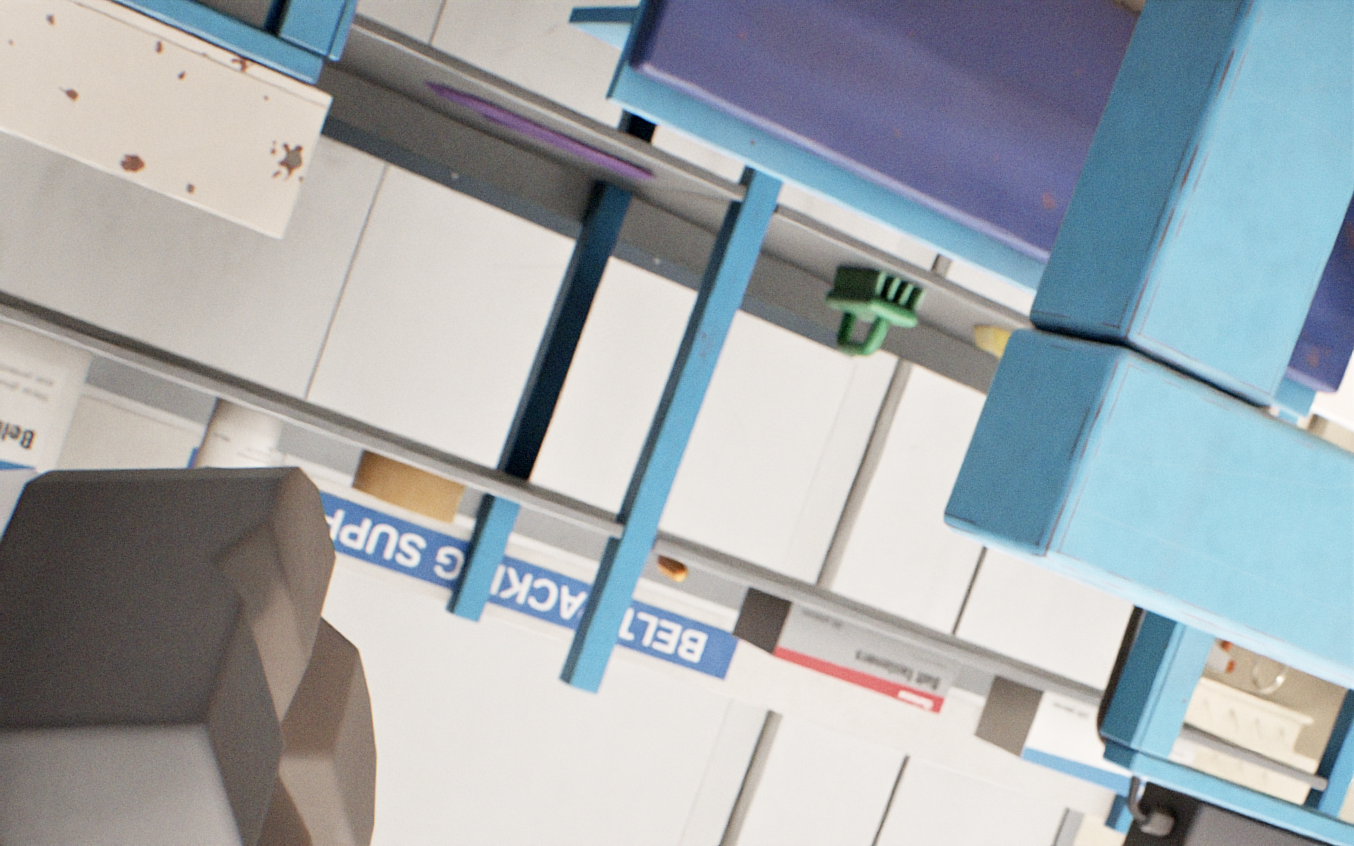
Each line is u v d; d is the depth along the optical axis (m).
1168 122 0.450
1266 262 0.454
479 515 2.966
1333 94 0.451
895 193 0.822
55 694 0.084
